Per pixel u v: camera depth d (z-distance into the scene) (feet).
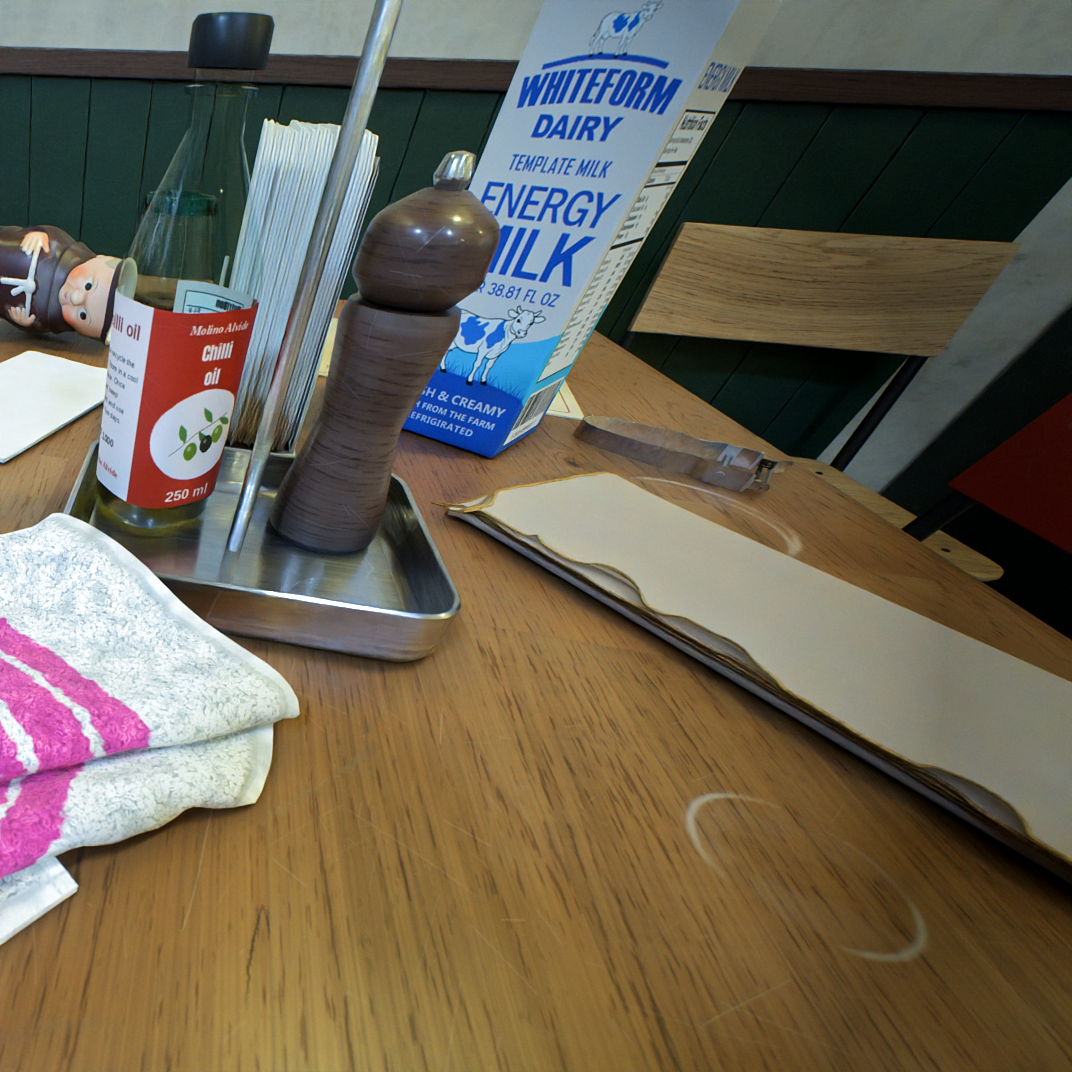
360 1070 0.501
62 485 1.237
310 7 3.520
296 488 1.035
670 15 0.973
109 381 1.004
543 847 0.660
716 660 0.868
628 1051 0.518
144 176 4.168
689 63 0.977
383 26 0.637
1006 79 3.024
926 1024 0.542
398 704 0.811
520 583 1.031
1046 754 0.732
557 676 0.863
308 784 0.711
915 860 0.664
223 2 3.596
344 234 1.065
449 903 0.610
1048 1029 0.543
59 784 0.635
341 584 0.989
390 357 0.858
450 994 0.547
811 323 3.544
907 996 0.559
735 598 0.951
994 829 0.676
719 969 0.571
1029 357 3.574
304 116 3.780
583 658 0.893
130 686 0.729
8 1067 0.494
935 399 3.856
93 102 3.998
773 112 3.298
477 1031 0.525
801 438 4.119
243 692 0.719
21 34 3.911
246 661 0.757
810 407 4.008
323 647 0.871
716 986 0.560
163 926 0.583
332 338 2.079
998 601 1.039
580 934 0.591
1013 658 0.864
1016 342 3.614
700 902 0.619
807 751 0.774
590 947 0.582
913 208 3.377
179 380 0.907
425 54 3.517
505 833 0.671
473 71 3.460
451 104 3.586
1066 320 3.451
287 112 3.789
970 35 3.016
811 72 3.162
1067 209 3.266
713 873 0.644
